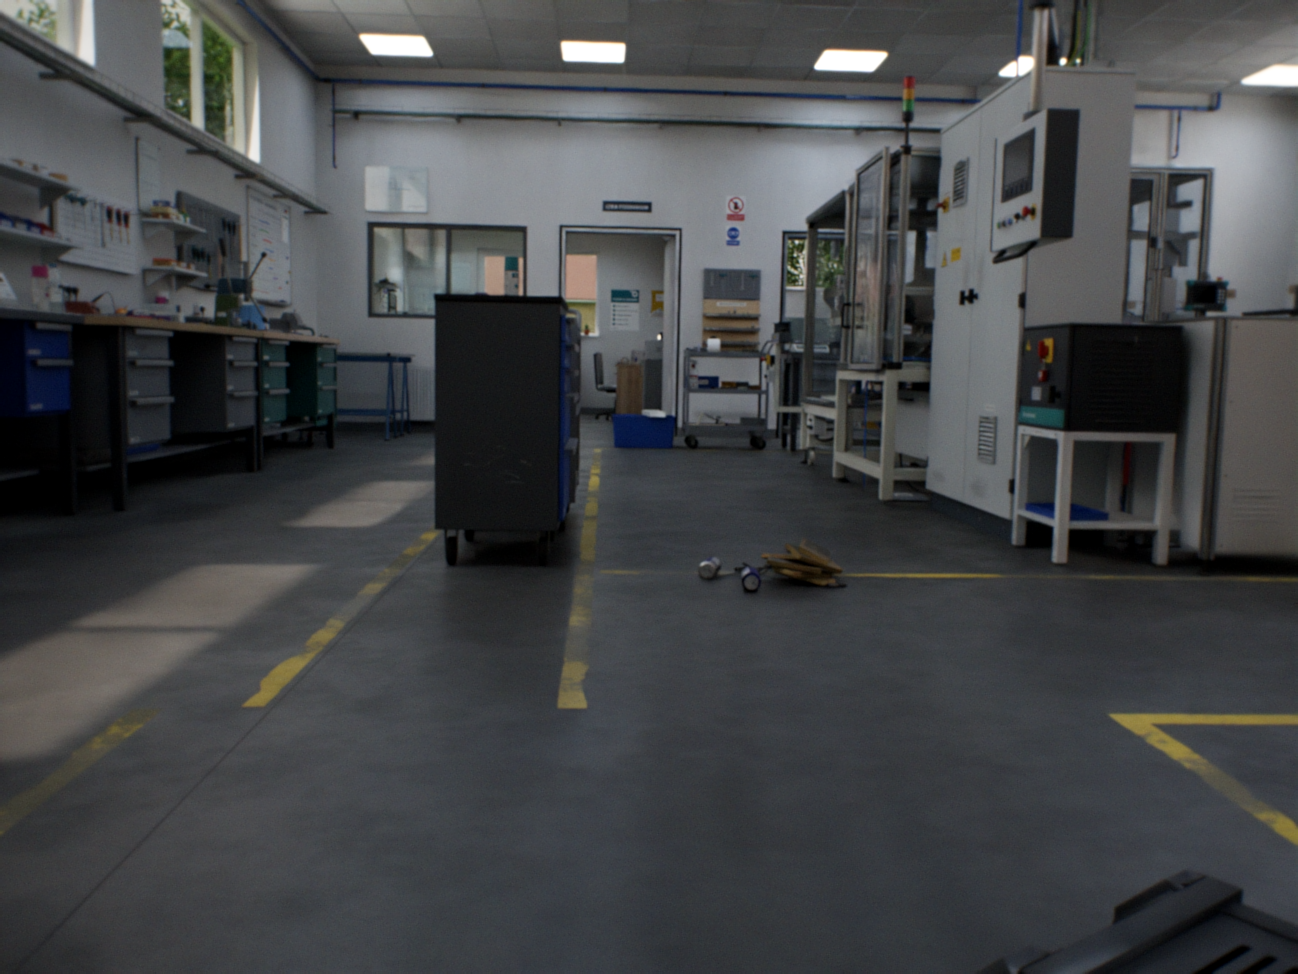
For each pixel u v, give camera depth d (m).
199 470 6.974
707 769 1.937
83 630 2.832
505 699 2.319
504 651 2.709
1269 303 11.580
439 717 2.192
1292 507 3.935
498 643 2.785
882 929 1.392
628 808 1.758
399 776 1.875
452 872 1.524
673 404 11.396
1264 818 1.769
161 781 1.831
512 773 1.899
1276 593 3.649
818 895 1.479
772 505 5.762
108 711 2.188
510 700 2.313
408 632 2.880
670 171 11.159
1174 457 4.164
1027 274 4.470
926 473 5.794
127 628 2.862
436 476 3.787
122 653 2.619
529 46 10.132
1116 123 4.426
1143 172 5.971
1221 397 3.883
